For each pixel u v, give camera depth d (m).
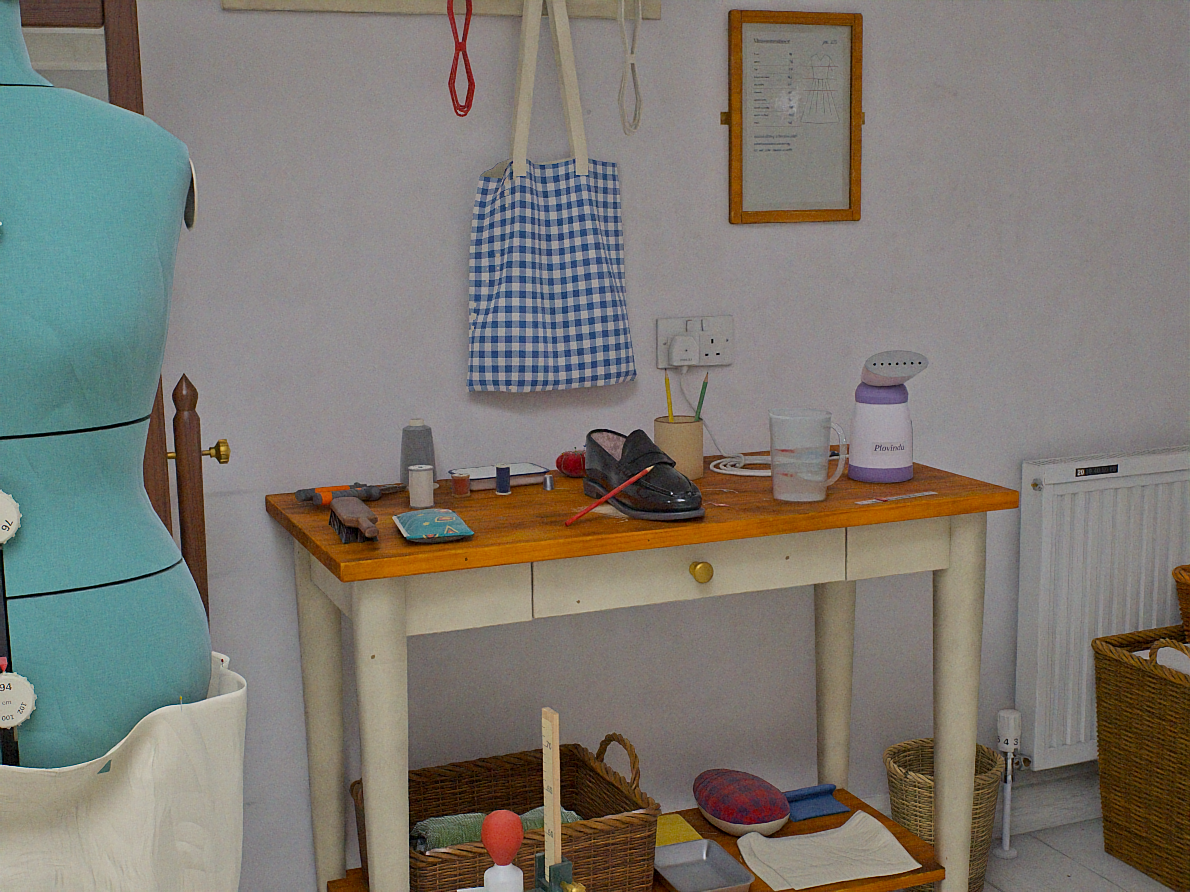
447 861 2.274
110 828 1.393
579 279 2.615
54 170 1.317
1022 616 3.076
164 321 1.386
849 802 2.850
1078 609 3.070
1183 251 3.163
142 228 1.350
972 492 2.450
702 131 2.728
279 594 2.561
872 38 2.828
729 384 2.817
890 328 2.928
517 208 2.564
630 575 2.276
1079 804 3.241
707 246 2.763
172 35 2.377
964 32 2.898
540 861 1.757
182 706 1.410
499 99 2.583
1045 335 3.063
